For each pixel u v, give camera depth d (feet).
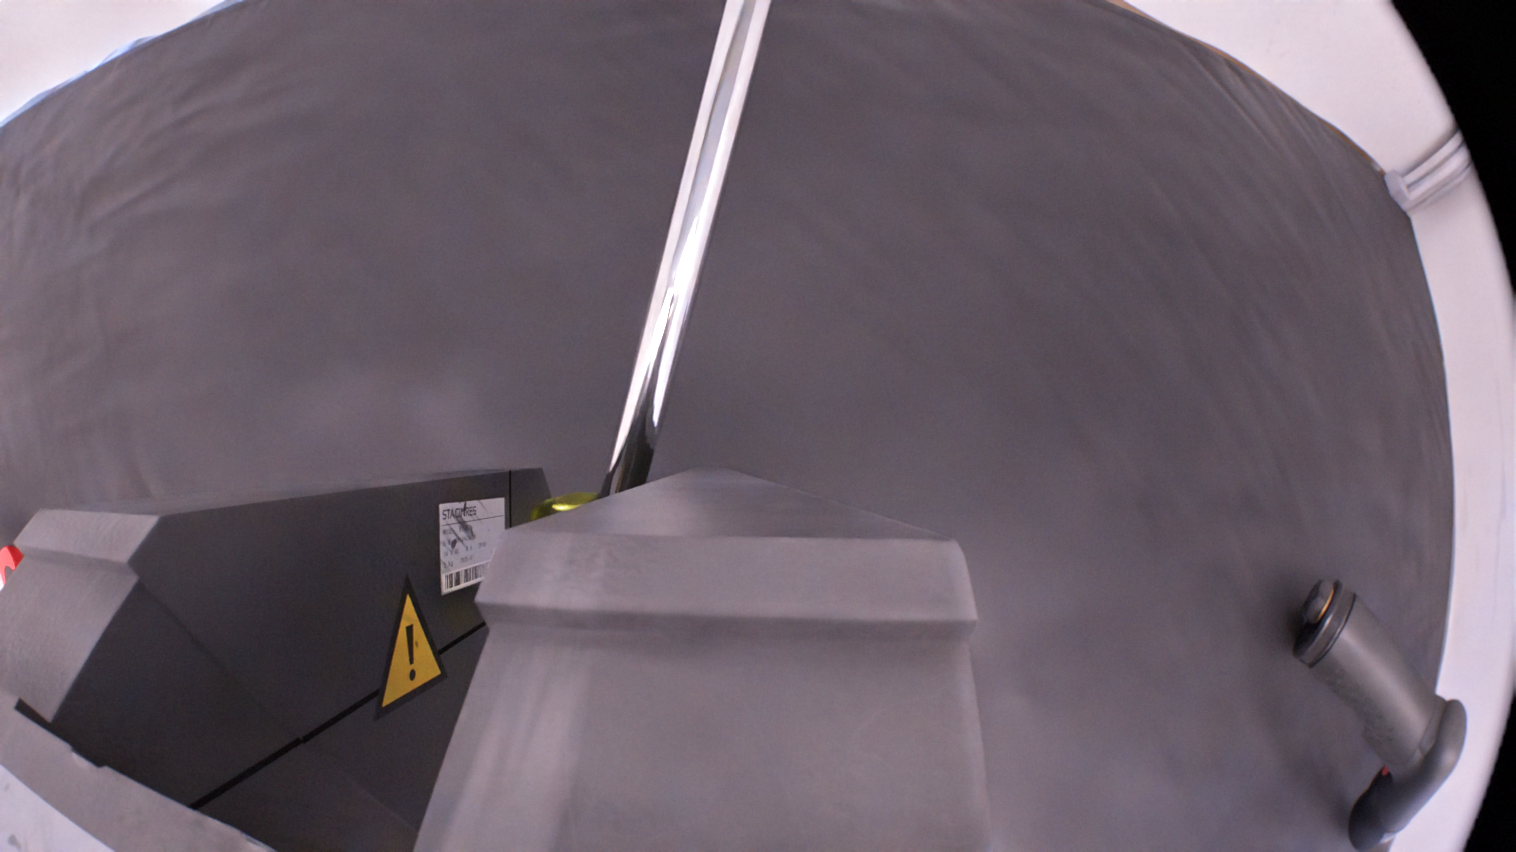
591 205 0.712
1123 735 0.584
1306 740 0.520
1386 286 0.507
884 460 0.649
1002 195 0.643
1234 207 0.585
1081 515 0.612
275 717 0.183
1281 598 0.551
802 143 0.681
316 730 0.201
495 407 0.712
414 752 0.264
